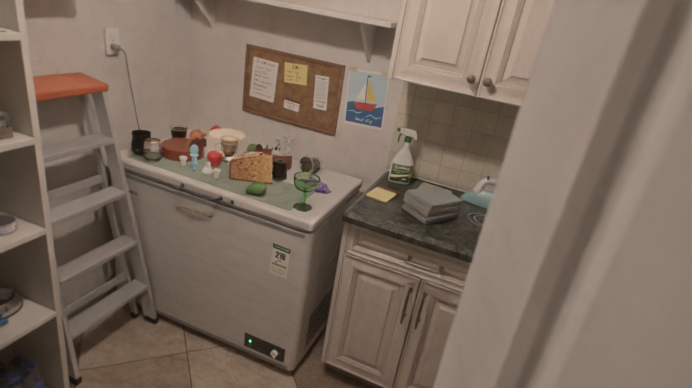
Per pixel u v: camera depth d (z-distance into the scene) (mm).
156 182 2079
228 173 2146
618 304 206
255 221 1933
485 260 383
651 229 193
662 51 214
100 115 1969
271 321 2092
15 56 1376
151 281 2309
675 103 194
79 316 2003
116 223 2171
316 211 1928
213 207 1995
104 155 2217
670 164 188
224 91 2568
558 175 279
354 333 2046
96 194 2006
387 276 1884
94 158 2168
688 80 188
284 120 2469
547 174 294
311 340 2302
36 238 1637
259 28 2364
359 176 2429
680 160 183
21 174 1550
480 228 1887
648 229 195
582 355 227
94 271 2373
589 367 220
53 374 1899
